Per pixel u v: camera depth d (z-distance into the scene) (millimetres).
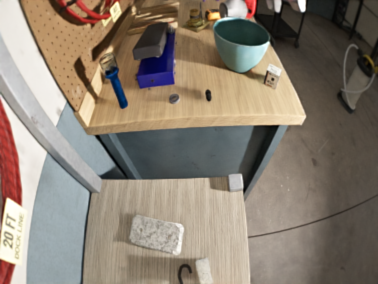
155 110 482
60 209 350
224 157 738
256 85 509
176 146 670
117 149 616
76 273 360
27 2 167
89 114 484
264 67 554
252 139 640
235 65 486
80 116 439
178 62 583
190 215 460
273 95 487
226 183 496
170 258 408
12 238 121
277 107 464
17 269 163
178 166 793
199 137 628
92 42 476
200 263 358
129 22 779
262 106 467
